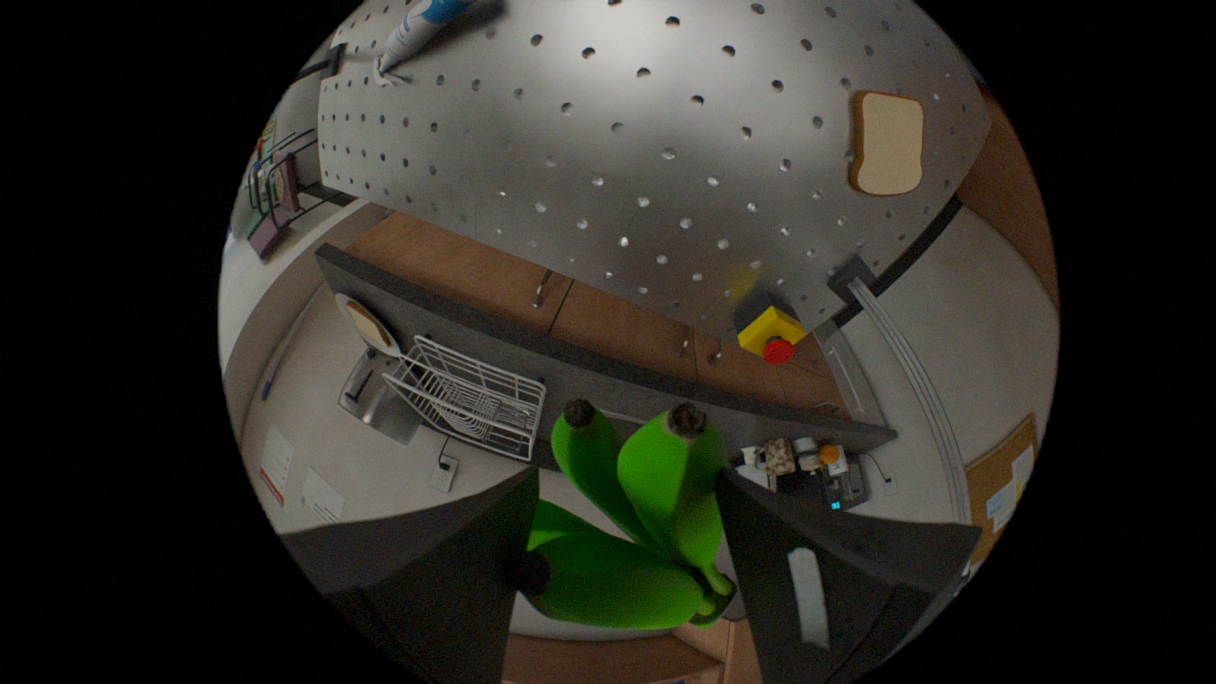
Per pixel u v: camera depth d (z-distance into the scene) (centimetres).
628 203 23.0
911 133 10.5
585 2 9.0
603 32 11.3
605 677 17.1
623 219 24.4
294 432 24.3
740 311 32.6
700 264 27.7
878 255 22.6
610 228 25.3
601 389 39.5
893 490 62.0
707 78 13.8
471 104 15.0
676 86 14.6
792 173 18.5
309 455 25.7
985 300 41.2
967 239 51.2
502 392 46.7
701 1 8.5
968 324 50.6
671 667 22.2
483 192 22.3
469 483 56.2
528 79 14.1
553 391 42.4
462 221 25.0
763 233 23.7
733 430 51.3
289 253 33.5
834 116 13.4
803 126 15.0
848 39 7.2
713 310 32.9
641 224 24.6
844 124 13.6
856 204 19.0
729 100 14.9
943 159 10.7
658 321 55.1
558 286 48.7
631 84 14.7
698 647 30.9
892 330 18.2
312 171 59.5
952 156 9.6
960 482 5.8
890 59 6.4
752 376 57.1
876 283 111.3
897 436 72.7
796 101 13.6
